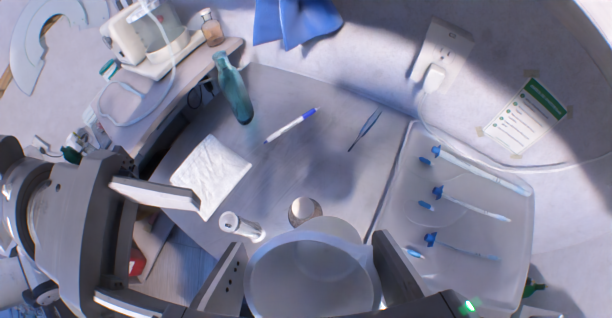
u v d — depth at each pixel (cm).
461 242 28.6
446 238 29.3
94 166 7.0
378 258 9.2
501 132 29.0
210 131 41.6
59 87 39.3
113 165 8.5
